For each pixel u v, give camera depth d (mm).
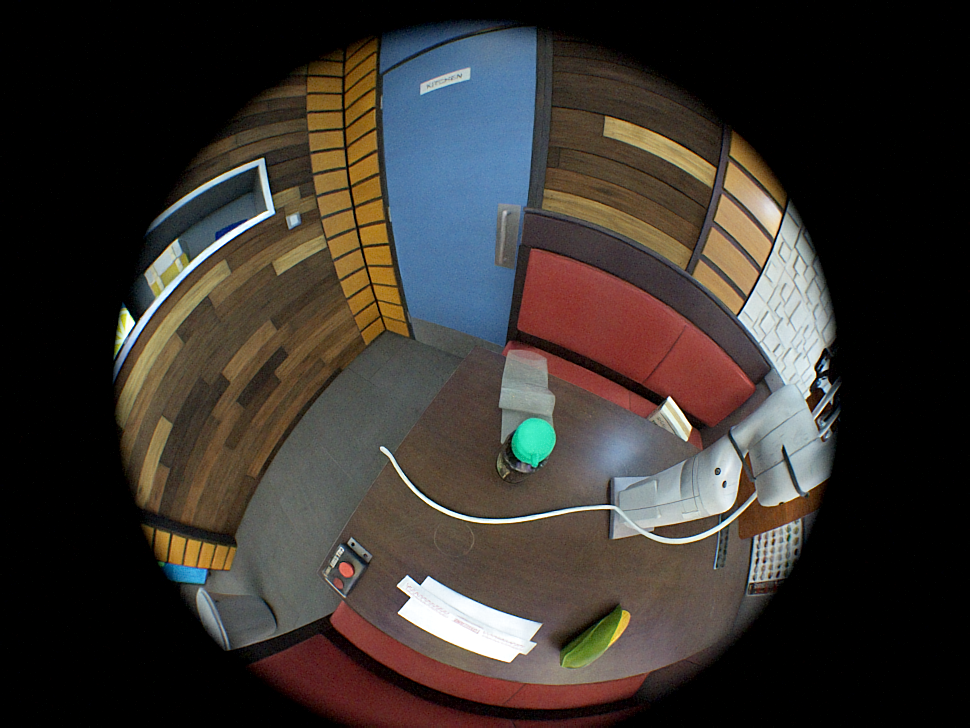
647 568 156
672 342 472
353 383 1328
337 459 968
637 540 201
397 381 1347
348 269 1033
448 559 216
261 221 299
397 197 671
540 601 164
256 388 683
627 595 132
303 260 699
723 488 66
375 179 574
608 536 220
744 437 55
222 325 354
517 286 719
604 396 743
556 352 897
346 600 135
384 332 1693
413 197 656
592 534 229
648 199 269
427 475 300
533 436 192
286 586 329
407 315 1406
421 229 805
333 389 1288
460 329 1266
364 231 907
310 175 352
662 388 616
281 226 432
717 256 201
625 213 368
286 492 755
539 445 186
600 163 265
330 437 1051
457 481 296
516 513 264
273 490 729
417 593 170
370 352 1532
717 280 256
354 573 164
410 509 262
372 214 783
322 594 408
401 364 1448
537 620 140
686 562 122
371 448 1038
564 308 660
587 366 854
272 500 682
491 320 1092
